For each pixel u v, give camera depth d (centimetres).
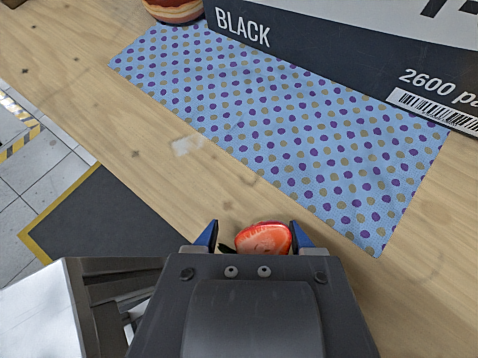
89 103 26.4
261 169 22.9
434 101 21.9
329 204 21.5
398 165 22.5
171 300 9.7
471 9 15.6
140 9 31.5
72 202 113.3
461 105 20.9
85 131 25.2
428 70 19.9
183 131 24.7
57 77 27.9
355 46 21.4
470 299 18.6
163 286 10.2
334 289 10.1
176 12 27.7
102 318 19.0
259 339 7.1
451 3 15.8
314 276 10.5
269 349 7.0
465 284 19.0
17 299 17.1
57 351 16.0
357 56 22.1
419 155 22.8
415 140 23.4
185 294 9.9
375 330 18.1
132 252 104.3
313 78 26.5
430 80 20.5
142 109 25.9
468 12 15.8
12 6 31.7
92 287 19.3
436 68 19.4
